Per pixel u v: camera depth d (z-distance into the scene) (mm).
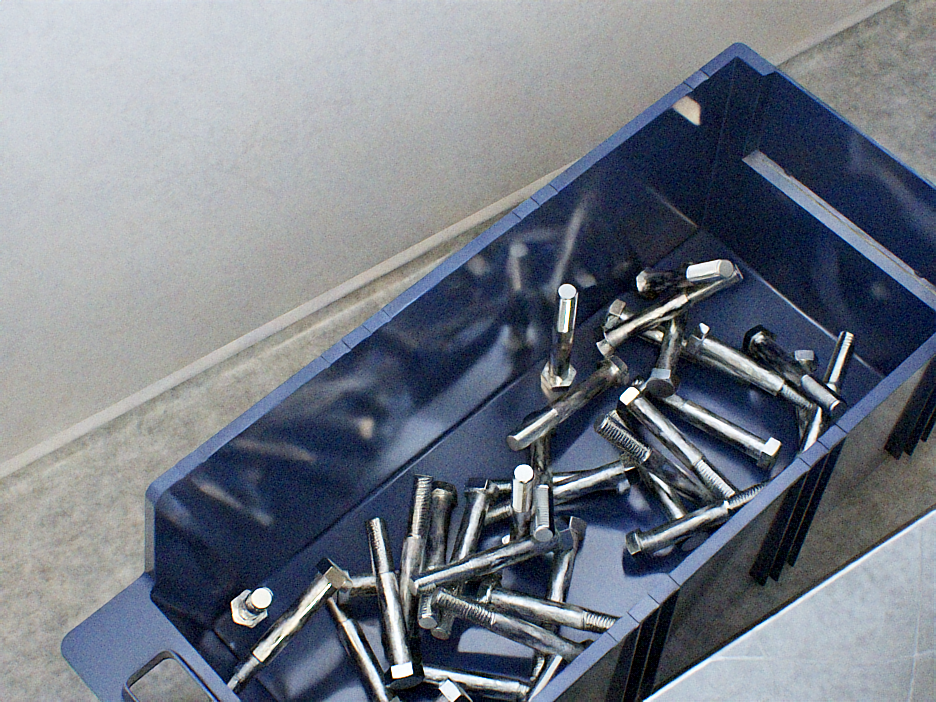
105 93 795
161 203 882
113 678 840
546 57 988
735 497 935
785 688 225
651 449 952
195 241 924
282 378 1033
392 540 973
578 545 972
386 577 921
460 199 1051
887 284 976
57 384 949
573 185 915
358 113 922
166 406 1020
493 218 1086
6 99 761
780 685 226
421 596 916
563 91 1026
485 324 949
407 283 1070
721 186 1047
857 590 233
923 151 1130
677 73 1089
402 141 967
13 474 986
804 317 1056
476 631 944
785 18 1117
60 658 936
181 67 812
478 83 967
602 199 953
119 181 849
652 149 958
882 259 973
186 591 896
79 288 895
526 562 962
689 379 1032
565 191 912
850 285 1005
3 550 971
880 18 1187
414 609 927
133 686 928
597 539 974
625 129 929
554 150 1072
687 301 1013
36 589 958
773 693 225
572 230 951
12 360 908
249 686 889
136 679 840
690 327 1052
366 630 944
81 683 929
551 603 924
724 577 884
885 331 1005
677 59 1076
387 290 1066
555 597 939
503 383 1023
